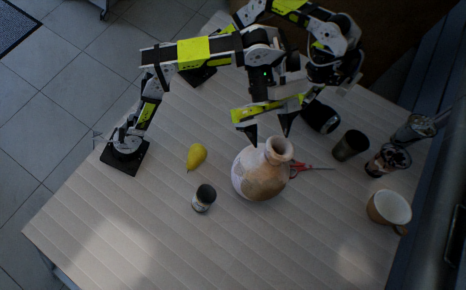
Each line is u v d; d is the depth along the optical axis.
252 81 0.810
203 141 1.254
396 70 2.442
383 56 1.960
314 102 1.284
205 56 0.766
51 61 2.373
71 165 1.990
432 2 1.665
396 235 1.107
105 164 1.195
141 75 2.339
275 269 1.041
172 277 1.020
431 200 1.205
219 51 0.765
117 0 2.566
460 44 1.843
